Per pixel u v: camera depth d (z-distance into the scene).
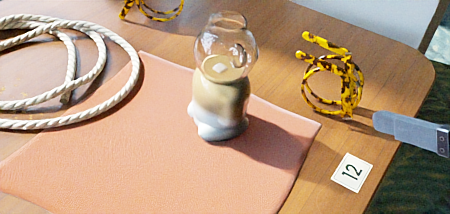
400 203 1.471
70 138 0.562
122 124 0.586
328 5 0.878
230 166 0.550
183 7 0.806
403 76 0.710
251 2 0.838
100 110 0.590
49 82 0.634
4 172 0.519
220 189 0.524
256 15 0.807
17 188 0.504
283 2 0.847
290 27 0.787
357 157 0.579
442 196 1.507
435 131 0.424
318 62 0.581
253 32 0.767
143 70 0.669
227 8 0.816
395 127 0.460
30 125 0.561
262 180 0.538
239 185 0.530
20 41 0.685
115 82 0.644
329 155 0.577
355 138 0.603
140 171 0.534
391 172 1.561
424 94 0.682
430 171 1.581
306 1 0.886
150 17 0.762
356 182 0.549
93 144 0.558
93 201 0.499
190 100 0.630
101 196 0.504
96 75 0.641
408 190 1.512
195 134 0.584
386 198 1.480
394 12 0.849
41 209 0.489
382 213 1.436
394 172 1.563
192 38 0.740
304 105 0.643
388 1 0.841
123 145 0.561
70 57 0.662
